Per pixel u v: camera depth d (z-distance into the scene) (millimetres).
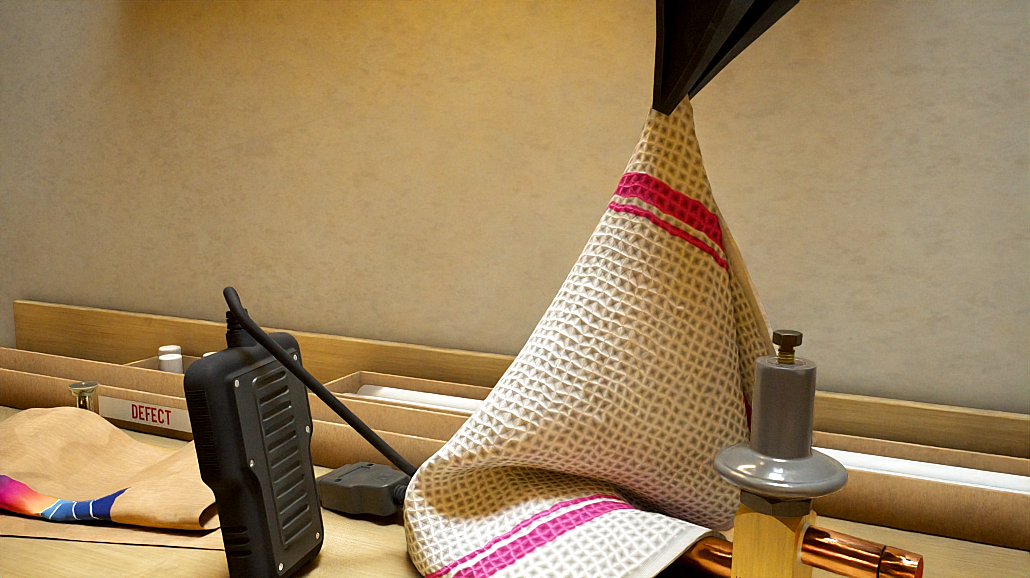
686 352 429
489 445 433
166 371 786
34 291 962
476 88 708
